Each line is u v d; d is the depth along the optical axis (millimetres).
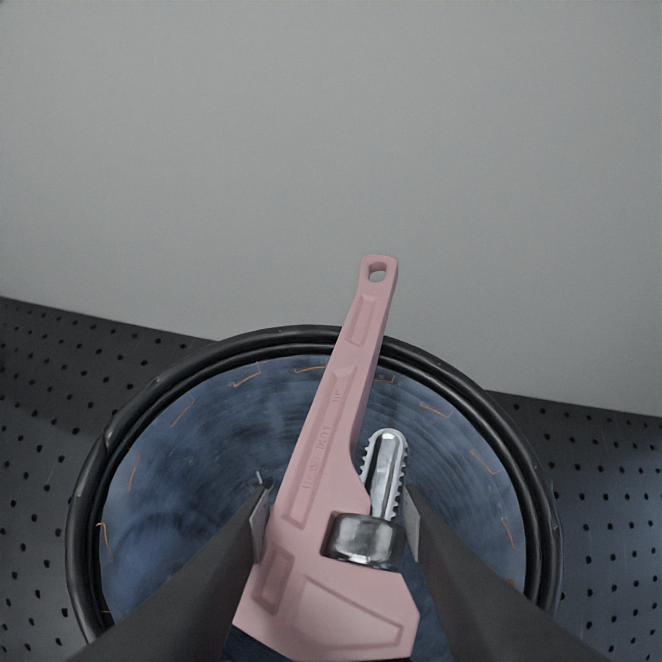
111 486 177
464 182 319
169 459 249
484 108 261
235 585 85
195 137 323
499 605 57
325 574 109
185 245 436
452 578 72
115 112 301
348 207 364
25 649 196
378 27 225
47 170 360
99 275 504
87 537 153
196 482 297
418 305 449
